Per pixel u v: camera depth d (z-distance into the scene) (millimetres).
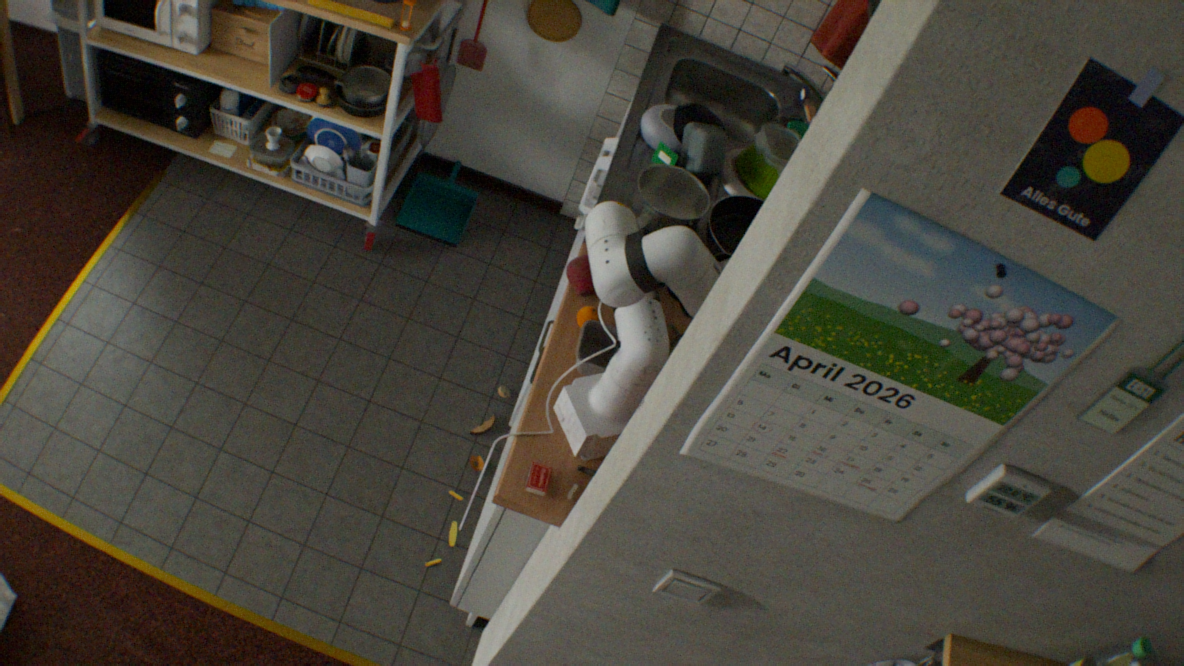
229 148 2777
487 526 1740
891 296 746
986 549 1015
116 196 2710
